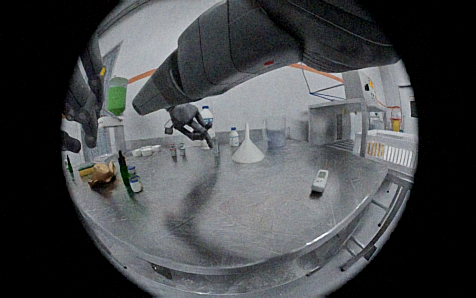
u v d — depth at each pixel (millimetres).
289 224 108
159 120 730
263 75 794
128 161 365
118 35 429
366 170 158
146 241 64
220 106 783
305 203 141
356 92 334
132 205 119
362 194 100
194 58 70
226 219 132
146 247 55
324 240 74
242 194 194
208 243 88
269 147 555
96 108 56
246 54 56
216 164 365
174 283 155
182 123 332
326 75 870
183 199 173
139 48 584
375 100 325
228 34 52
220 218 133
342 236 196
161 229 93
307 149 447
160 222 106
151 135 731
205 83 81
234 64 64
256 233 103
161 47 637
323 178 172
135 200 135
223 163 372
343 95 934
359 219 156
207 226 116
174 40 647
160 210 131
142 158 429
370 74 1054
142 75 647
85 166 131
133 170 164
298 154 396
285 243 81
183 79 84
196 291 146
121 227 62
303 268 251
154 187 199
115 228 52
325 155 337
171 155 492
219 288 193
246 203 167
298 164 304
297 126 879
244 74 85
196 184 233
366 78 293
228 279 260
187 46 67
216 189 215
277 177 247
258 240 92
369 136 317
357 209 82
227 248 83
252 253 75
